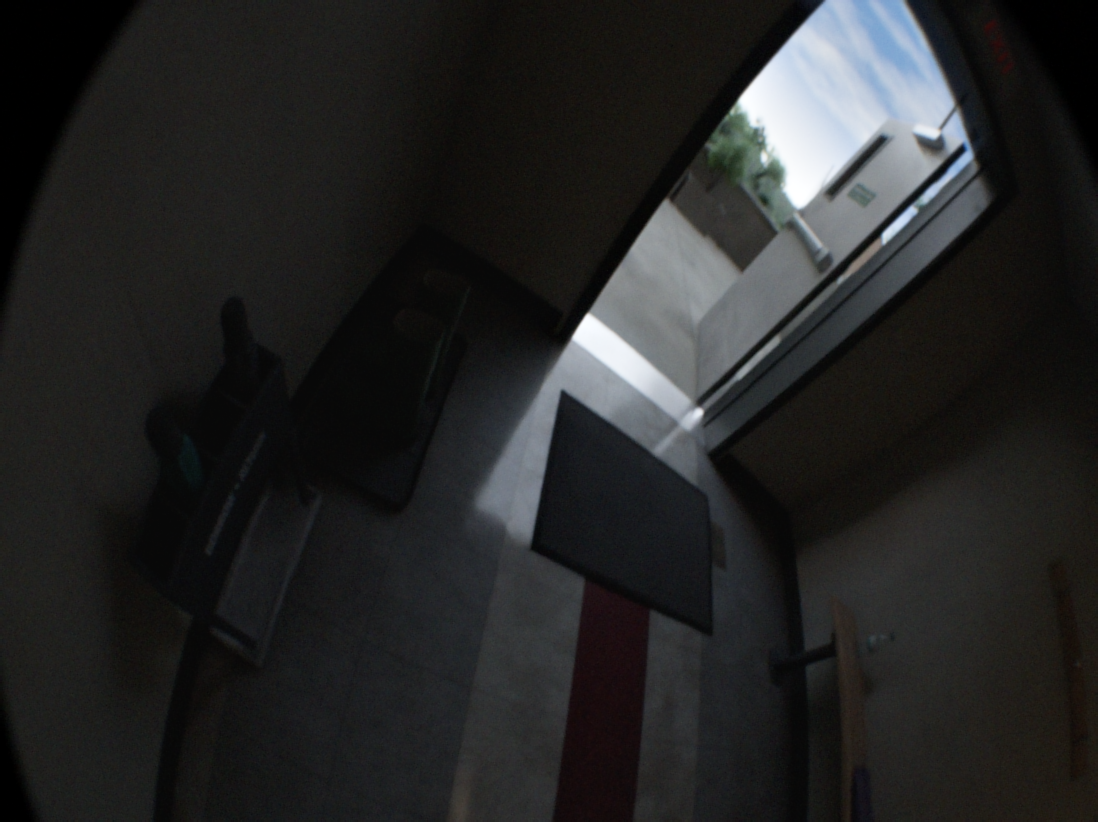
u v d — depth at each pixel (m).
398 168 0.764
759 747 1.386
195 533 0.310
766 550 1.956
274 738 0.568
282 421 0.511
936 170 0.673
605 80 0.789
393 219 0.918
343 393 0.882
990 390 0.904
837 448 1.633
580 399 1.482
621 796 0.981
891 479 1.458
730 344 1.927
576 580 1.172
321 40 0.244
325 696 0.675
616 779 0.995
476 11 0.560
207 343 0.352
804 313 3.946
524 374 1.360
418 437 1.023
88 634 0.147
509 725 0.896
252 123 0.231
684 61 0.694
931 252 0.785
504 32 0.692
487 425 1.187
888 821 0.899
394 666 0.793
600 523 1.300
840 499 1.756
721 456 1.889
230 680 0.545
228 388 0.400
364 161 0.584
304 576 0.734
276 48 0.181
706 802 1.133
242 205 0.302
